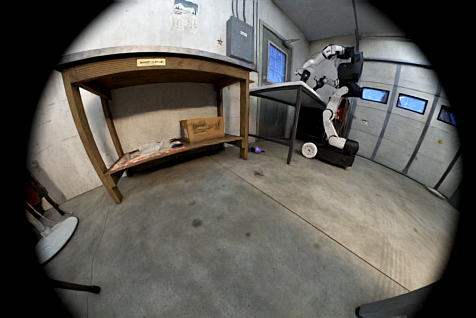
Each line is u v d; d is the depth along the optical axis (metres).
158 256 0.321
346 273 0.255
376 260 0.252
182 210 0.541
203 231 0.445
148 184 0.740
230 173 0.895
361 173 0.992
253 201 0.618
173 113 0.954
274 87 0.854
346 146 0.999
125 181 0.772
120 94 0.540
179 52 0.366
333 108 0.969
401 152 1.036
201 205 0.581
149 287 0.221
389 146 1.206
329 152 1.089
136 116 0.729
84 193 0.561
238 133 1.619
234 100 1.316
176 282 0.258
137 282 0.221
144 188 0.692
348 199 0.608
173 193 0.659
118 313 0.119
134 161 0.540
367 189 0.705
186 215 0.514
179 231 0.432
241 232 0.449
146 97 0.709
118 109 0.588
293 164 1.088
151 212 0.506
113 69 0.230
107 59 0.184
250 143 1.817
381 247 0.289
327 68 1.543
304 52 1.550
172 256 0.333
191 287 0.254
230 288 0.264
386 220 0.406
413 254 0.187
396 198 0.565
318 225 0.460
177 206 0.563
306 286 0.253
